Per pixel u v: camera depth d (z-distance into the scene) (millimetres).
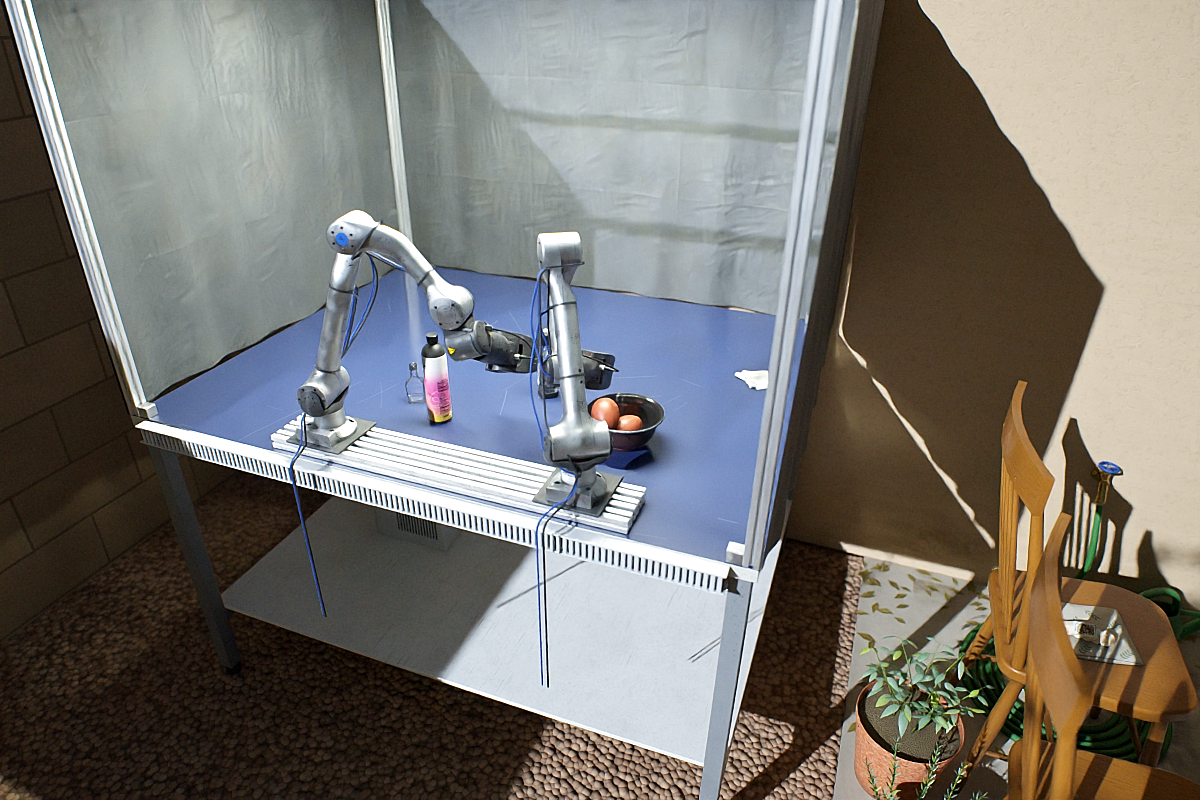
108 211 1586
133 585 2430
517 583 2135
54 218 2119
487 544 2282
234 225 1919
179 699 2042
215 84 1784
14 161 1983
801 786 1854
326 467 1538
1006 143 1898
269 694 2068
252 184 1951
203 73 1743
